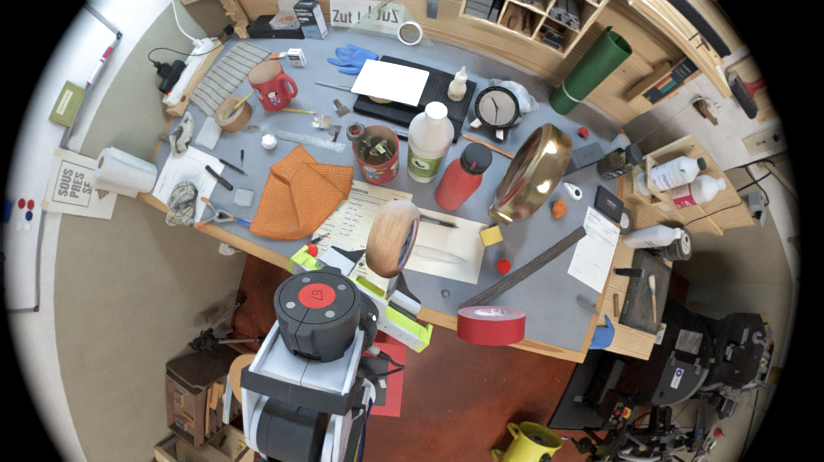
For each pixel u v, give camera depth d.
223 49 0.648
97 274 0.493
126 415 0.592
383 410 0.631
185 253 0.990
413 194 0.610
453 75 0.610
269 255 0.601
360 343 0.179
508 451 1.307
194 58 0.556
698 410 0.707
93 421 0.376
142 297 0.746
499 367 1.547
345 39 0.643
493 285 0.596
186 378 0.926
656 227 0.608
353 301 0.172
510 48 0.584
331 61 0.633
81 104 0.245
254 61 0.631
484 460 1.496
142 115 0.517
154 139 0.616
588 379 1.530
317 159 0.616
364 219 0.606
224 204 0.609
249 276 1.581
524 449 1.201
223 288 1.394
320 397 0.134
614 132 0.627
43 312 0.240
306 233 0.592
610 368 1.368
